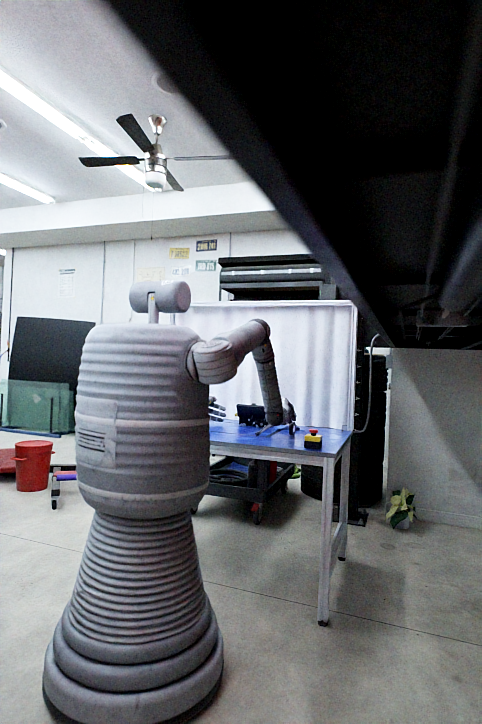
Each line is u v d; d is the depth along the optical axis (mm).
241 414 2569
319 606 1897
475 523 3147
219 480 3444
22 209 6065
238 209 4945
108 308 6377
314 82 415
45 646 1688
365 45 365
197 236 5899
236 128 293
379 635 1845
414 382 3318
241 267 5182
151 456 1345
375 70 395
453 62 381
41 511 3139
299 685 1538
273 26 348
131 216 5441
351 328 2565
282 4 327
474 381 3177
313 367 2691
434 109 450
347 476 2535
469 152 508
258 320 1788
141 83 3237
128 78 3185
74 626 1409
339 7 327
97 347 1412
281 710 1423
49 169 4804
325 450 1932
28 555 2444
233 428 2466
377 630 1879
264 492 2997
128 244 6279
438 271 1182
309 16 337
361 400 3338
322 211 662
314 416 2685
